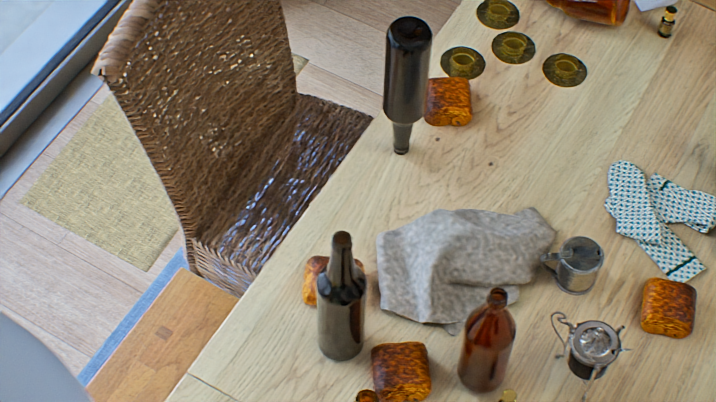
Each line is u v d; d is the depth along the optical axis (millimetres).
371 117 2373
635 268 1859
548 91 2058
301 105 2391
